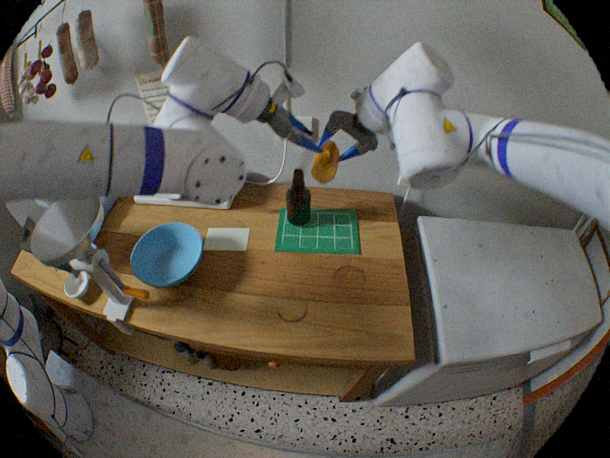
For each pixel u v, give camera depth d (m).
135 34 0.649
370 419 1.152
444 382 0.771
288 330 0.640
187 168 0.357
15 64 0.602
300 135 0.569
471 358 0.585
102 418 0.510
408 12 0.564
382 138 0.850
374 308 0.676
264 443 0.977
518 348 0.575
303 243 0.821
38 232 0.441
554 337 0.564
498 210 0.984
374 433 1.096
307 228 0.862
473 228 0.897
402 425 1.109
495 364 0.644
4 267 0.999
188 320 0.651
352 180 0.982
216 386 1.281
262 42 0.676
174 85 0.436
